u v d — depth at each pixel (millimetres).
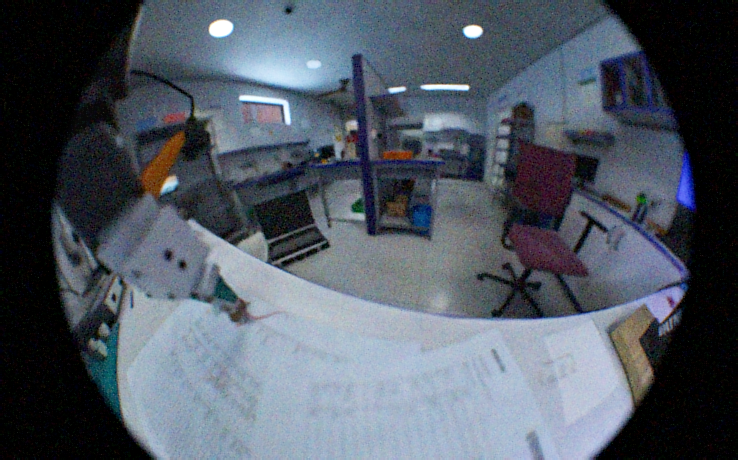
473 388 57
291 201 1570
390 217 1640
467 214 1919
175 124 615
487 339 87
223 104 1269
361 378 77
